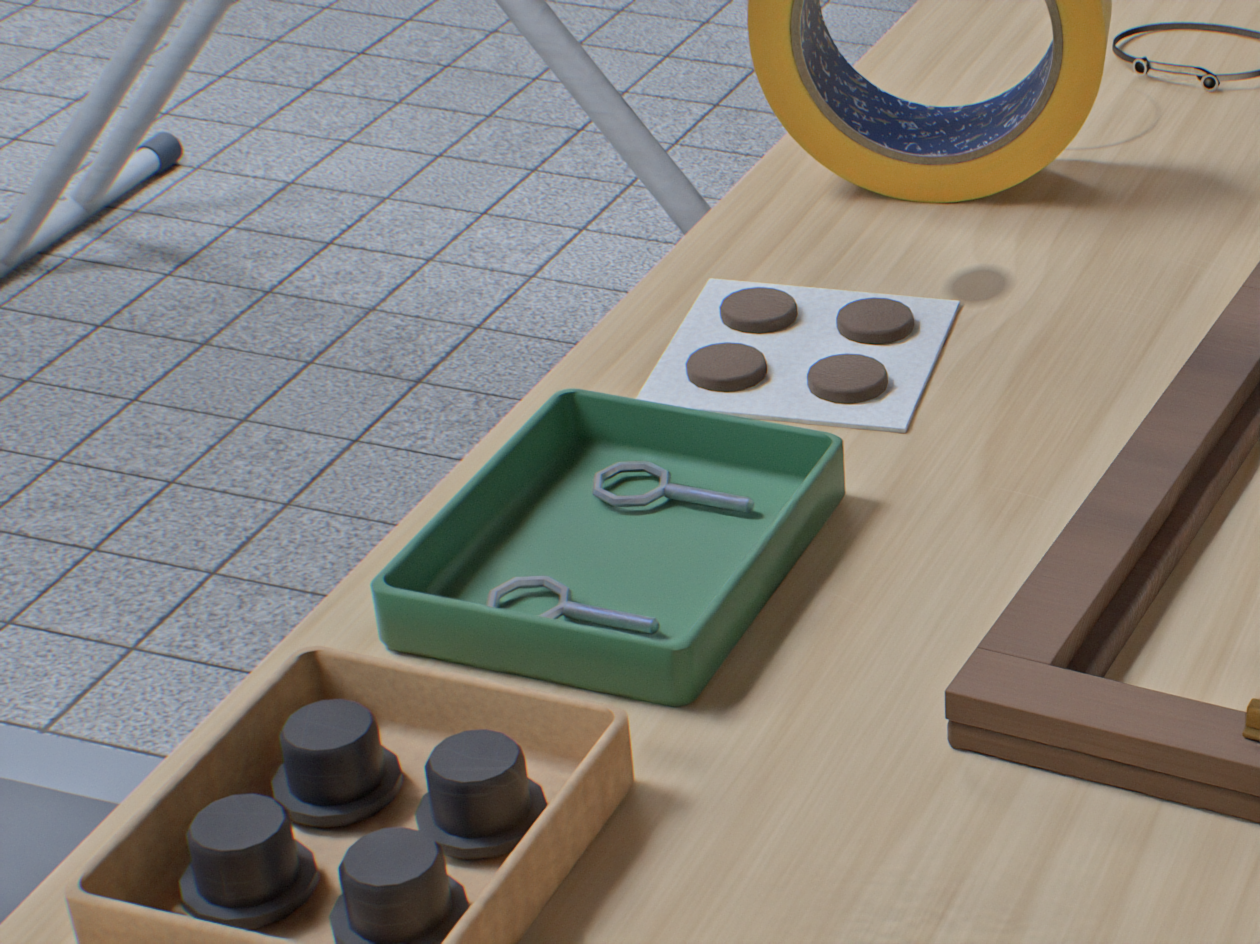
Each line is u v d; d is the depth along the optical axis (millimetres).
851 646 606
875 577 631
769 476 662
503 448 642
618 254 2410
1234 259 779
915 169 801
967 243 784
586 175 2552
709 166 2576
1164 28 930
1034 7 946
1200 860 544
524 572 623
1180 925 527
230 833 510
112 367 2209
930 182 803
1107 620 603
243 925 511
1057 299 755
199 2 2257
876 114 811
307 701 570
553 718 556
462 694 560
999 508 658
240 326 2276
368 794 543
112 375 2198
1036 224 796
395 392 2185
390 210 2476
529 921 518
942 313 742
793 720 581
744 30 2875
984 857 543
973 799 559
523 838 514
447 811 529
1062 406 703
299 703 567
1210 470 661
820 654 603
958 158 798
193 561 1964
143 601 1918
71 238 2410
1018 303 752
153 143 2515
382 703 568
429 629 591
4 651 1861
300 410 2156
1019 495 664
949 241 785
